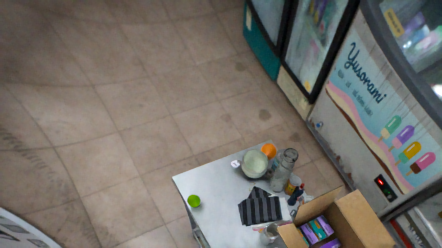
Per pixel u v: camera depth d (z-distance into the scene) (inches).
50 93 76.58
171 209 71.88
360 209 37.40
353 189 79.68
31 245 58.03
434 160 54.35
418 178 59.14
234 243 40.40
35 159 70.15
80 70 80.50
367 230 36.80
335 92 68.87
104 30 85.95
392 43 54.07
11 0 81.92
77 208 67.83
